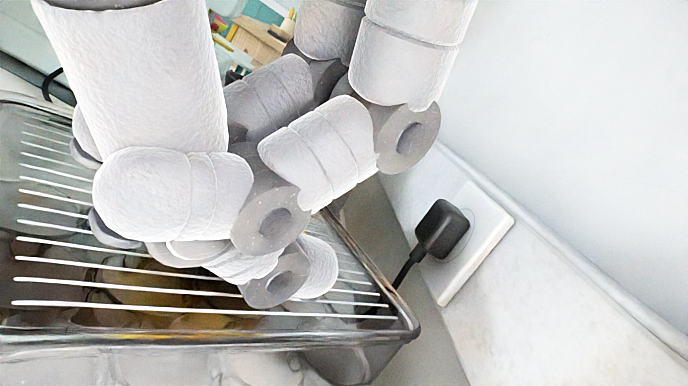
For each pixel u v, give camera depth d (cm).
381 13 9.5
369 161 10.5
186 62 7.9
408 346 40.2
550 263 24.4
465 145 52.7
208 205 8.7
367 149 10.3
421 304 42.0
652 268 22.9
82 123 9.7
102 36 6.9
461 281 30.3
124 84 7.5
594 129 33.2
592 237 27.7
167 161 8.3
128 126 8.1
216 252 10.7
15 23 41.6
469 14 9.7
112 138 8.3
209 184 8.7
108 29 6.9
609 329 18.9
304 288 14.9
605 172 29.7
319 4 11.5
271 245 10.4
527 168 38.5
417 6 9.0
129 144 8.3
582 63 39.5
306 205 10.2
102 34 6.9
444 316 30.7
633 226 25.3
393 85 9.9
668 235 23.1
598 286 20.6
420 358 37.5
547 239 25.6
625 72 33.3
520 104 46.0
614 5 39.7
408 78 9.8
